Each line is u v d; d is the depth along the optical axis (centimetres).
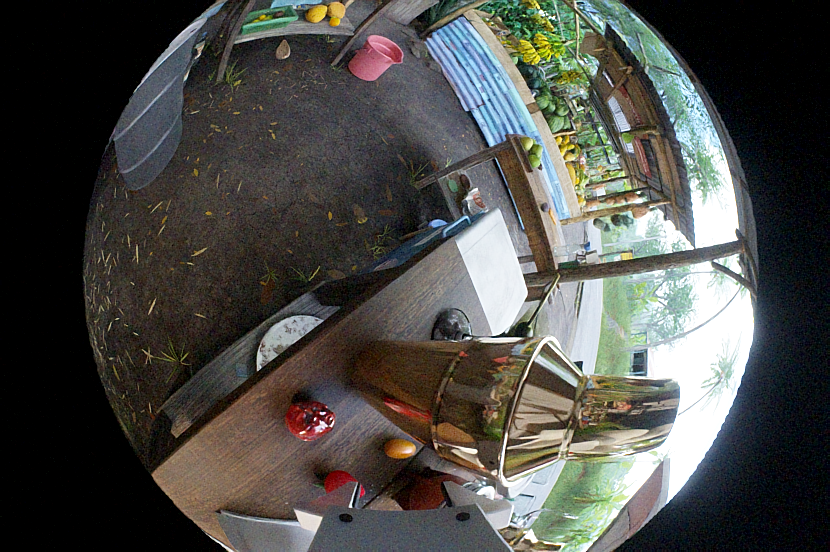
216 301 70.5
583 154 285.0
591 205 281.0
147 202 42.0
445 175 137.6
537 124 195.3
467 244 68.1
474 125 235.0
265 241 88.8
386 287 22.9
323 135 111.3
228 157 74.5
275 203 92.8
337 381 18.1
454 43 181.9
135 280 37.7
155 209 46.8
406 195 149.6
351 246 119.3
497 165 255.8
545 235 115.1
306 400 15.1
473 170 213.4
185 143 54.5
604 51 95.2
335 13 71.0
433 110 184.8
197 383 32.3
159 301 48.7
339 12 71.3
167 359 45.3
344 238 116.9
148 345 39.4
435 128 182.0
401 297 24.0
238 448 10.4
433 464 23.8
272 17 43.5
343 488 10.3
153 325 44.2
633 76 85.3
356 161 125.6
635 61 59.5
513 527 16.7
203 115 58.6
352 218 121.2
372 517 5.8
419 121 168.8
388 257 86.3
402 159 150.5
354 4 126.3
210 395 34.1
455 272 30.3
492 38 158.5
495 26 161.3
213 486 6.1
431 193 166.6
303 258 101.0
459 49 184.5
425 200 161.3
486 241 75.8
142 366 32.6
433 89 191.7
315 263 105.0
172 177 52.4
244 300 79.8
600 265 94.7
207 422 9.3
